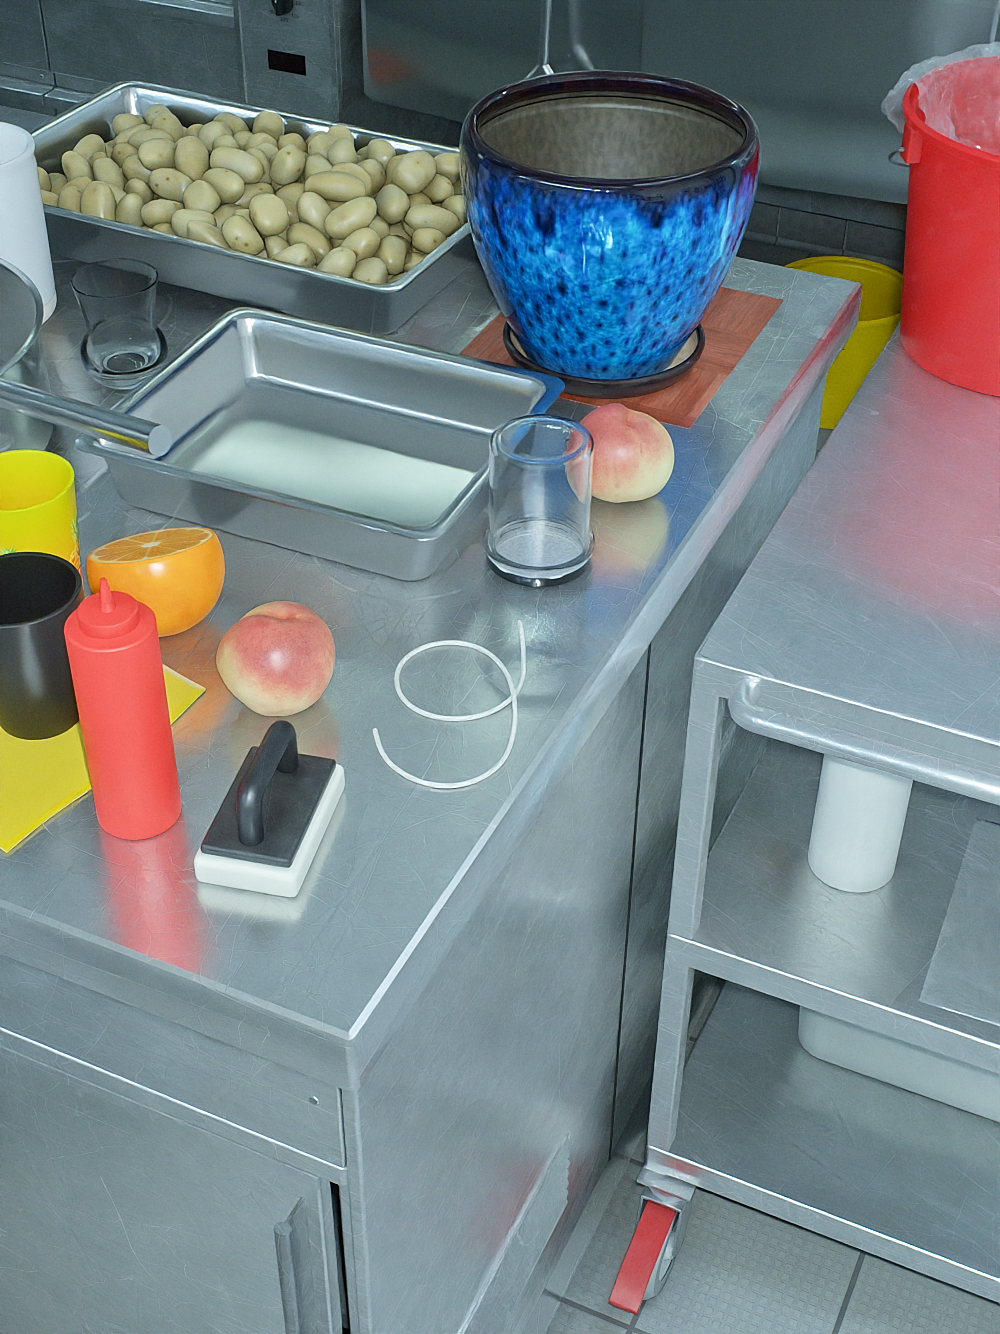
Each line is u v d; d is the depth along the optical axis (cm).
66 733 124.7
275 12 319.2
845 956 165.4
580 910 151.4
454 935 115.9
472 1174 142.8
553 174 144.6
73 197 179.5
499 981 134.9
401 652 132.5
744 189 149.5
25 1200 142.0
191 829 117.7
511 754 123.7
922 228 175.8
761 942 166.7
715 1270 198.5
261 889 112.7
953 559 157.8
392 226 180.6
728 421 158.5
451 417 156.1
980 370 178.5
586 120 165.4
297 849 112.6
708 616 165.1
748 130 152.0
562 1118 166.4
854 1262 199.4
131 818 115.5
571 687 129.4
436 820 118.5
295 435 155.7
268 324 159.4
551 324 154.9
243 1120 120.1
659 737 160.4
